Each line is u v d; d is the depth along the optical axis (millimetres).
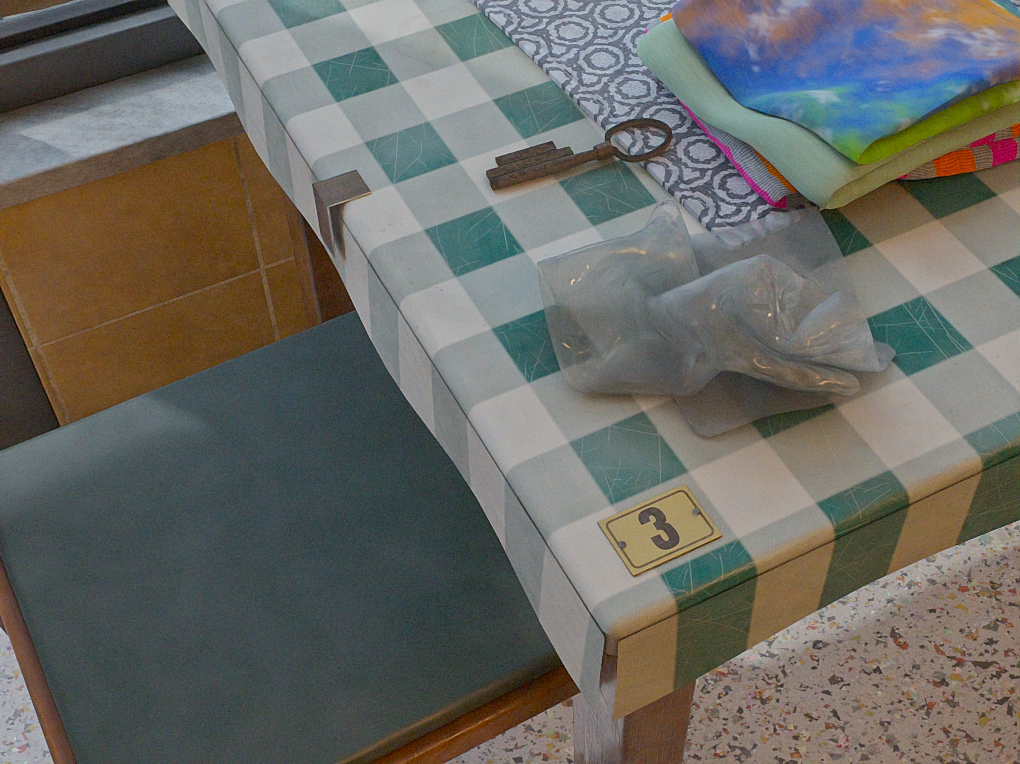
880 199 828
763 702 1442
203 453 1087
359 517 1044
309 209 913
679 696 846
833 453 706
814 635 1492
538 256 803
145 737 931
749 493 690
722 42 855
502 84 908
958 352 748
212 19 984
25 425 1566
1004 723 1423
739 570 663
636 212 825
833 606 1515
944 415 720
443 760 959
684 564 664
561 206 830
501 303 779
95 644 978
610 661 820
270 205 1476
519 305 778
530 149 855
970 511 733
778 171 817
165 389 1131
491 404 731
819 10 880
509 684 956
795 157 797
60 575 1016
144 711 944
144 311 1496
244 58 938
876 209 823
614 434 716
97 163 1255
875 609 1511
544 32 935
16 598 1015
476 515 1043
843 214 821
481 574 1009
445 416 775
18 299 1408
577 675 702
